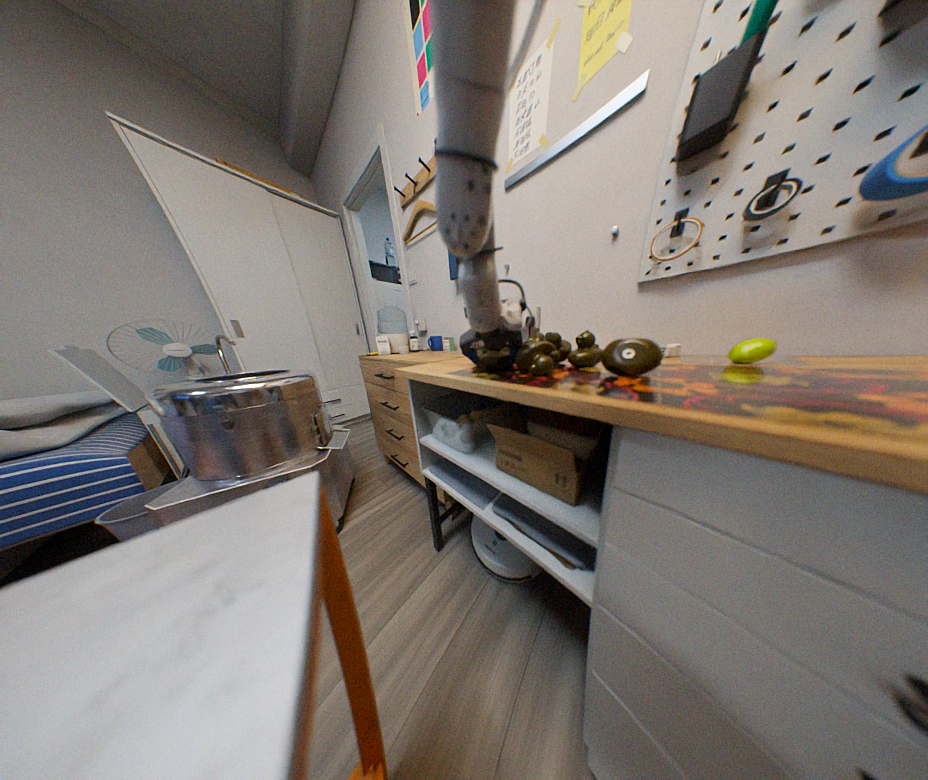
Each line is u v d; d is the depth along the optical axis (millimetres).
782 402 226
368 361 1125
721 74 427
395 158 1196
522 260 834
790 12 428
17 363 1373
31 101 1360
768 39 440
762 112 448
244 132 1790
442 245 1111
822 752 222
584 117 624
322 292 1826
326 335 1887
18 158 1342
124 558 186
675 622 268
